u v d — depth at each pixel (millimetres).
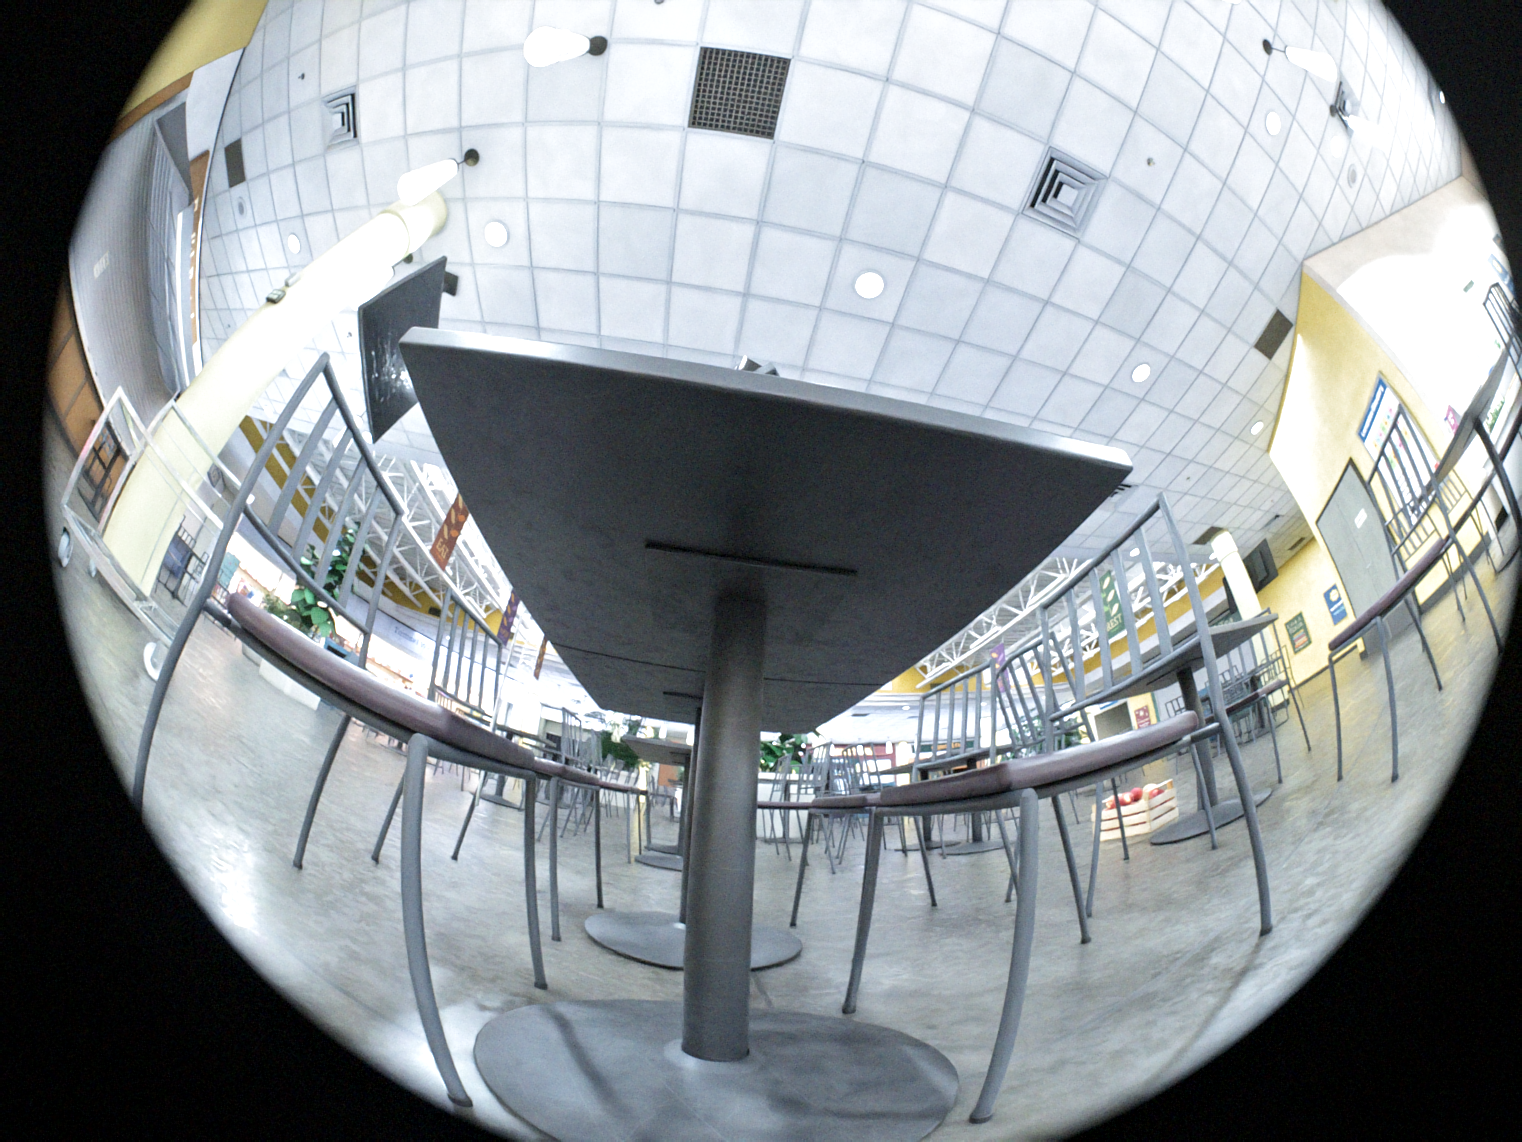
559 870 1138
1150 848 856
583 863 1385
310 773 751
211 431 987
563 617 731
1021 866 263
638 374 350
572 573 598
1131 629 650
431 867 621
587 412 377
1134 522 719
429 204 2573
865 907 493
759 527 491
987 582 584
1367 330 1688
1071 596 872
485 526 525
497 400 367
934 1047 185
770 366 632
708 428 388
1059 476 422
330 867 284
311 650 263
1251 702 1036
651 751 2357
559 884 947
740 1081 125
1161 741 373
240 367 1172
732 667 532
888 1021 291
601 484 448
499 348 337
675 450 408
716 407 371
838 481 433
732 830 392
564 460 423
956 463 411
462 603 1120
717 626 580
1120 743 374
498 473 443
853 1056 184
